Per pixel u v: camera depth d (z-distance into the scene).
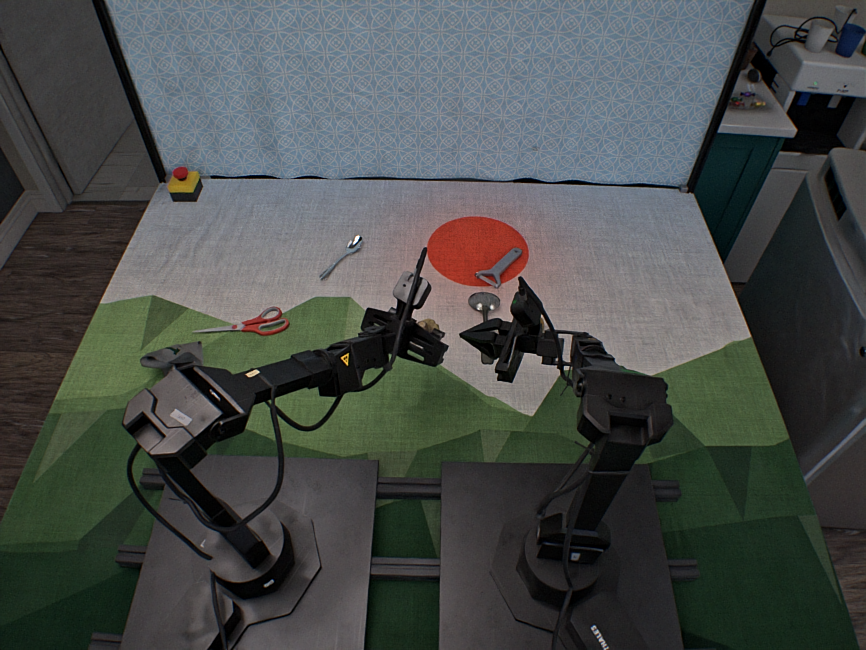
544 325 1.337
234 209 1.581
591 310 1.367
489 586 0.944
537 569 0.882
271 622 0.903
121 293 1.386
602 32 1.343
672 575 0.960
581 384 0.674
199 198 1.611
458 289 1.403
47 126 2.640
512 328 1.012
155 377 1.236
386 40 1.369
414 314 1.353
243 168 1.656
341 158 1.616
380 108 1.511
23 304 2.482
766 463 1.122
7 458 2.018
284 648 0.880
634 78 1.423
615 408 0.634
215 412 0.626
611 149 1.583
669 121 1.517
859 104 1.993
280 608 0.909
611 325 1.339
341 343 0.862
